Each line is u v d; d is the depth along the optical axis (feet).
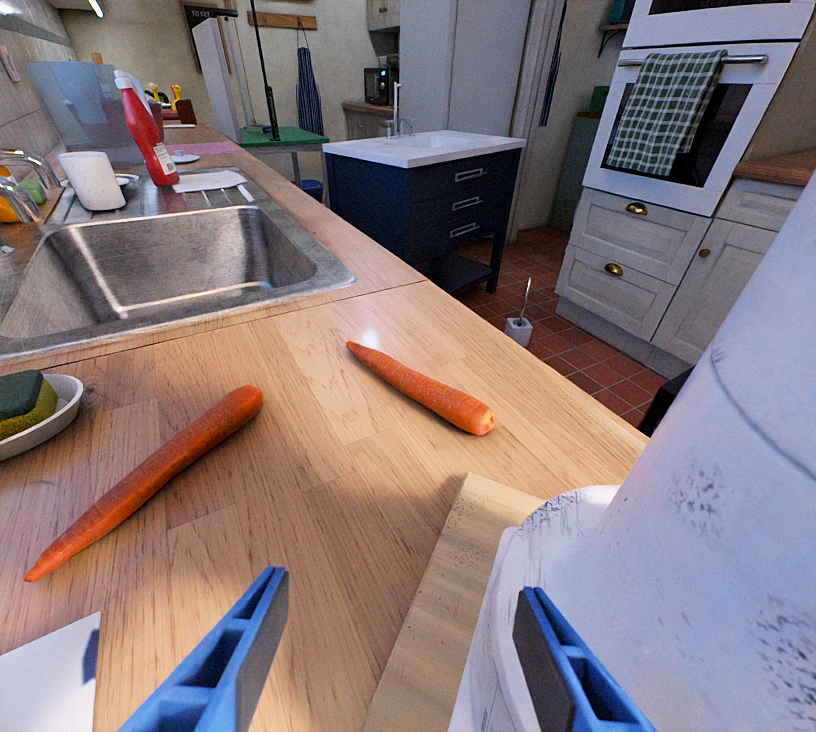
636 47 5.009
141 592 0.696
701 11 4.264
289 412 1.071
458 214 6.252
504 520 0.770
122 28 9.358
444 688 0.557
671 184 4.962
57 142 4.769
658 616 0.264
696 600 0.233
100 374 1.194
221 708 0.179
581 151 10.434
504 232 7.486
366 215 5.987
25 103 4.030
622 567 0.301
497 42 7.975
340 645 0.634
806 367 0.169
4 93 3.506
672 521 0.247
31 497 0.849
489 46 7.941
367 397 1.124
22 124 3.710
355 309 1.538
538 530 0.492
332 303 1.576
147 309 2.653
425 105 8.626
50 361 1.244
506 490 0.826
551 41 8.071
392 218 5.618
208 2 9.799
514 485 0.888
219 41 6.805
